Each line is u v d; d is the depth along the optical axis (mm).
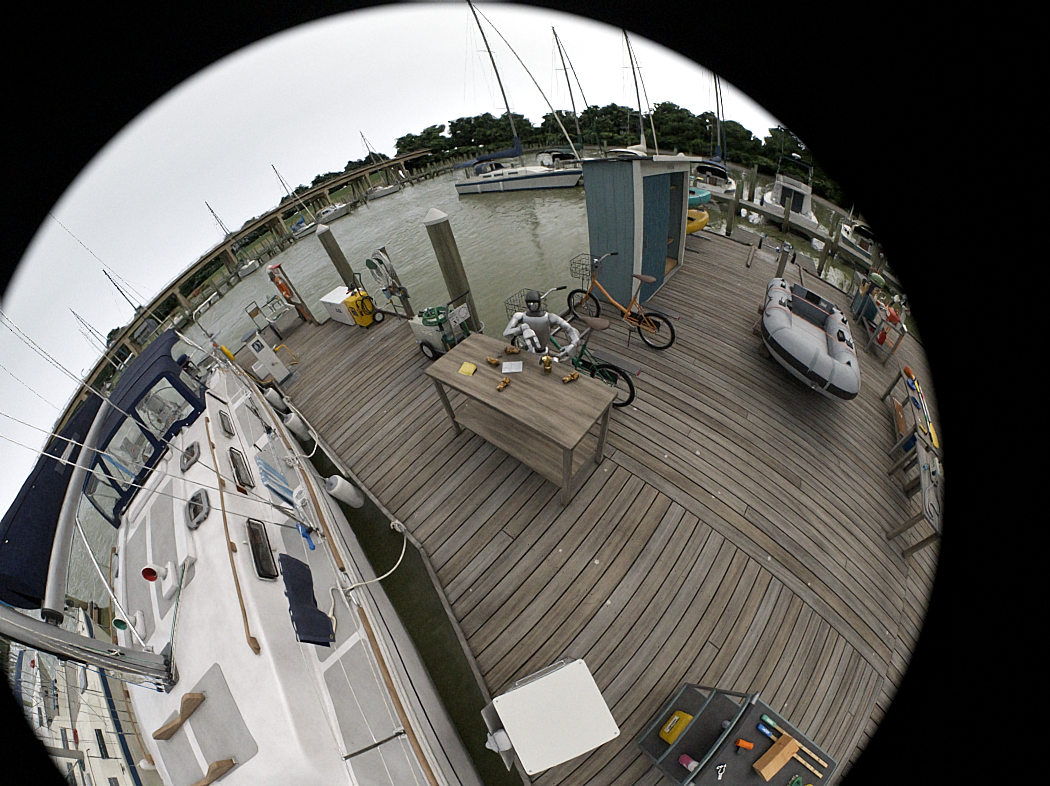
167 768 1065
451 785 1243
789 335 1709
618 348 3189
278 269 4554
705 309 3188
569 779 1395
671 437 2458
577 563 2207
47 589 808
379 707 1502
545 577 2229
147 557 2223
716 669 1450
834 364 1334
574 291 3281
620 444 2586
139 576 2133
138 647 1696
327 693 1618
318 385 4514
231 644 1549
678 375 2766
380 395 3855
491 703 1412
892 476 1175
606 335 3353
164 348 3450
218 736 1197
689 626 1689
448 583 2421
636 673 1665
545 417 1892
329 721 1488
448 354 2495
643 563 2041
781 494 1818
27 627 504
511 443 2624
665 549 2030
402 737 1369
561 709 1076
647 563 2030
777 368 2382
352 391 4106
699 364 2755
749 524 1844
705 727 948
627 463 2477
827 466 1685
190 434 3158
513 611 2169
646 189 2025
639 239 2520
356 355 4619
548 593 2161
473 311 3853
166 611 1798
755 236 5132
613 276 3264
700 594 1768
